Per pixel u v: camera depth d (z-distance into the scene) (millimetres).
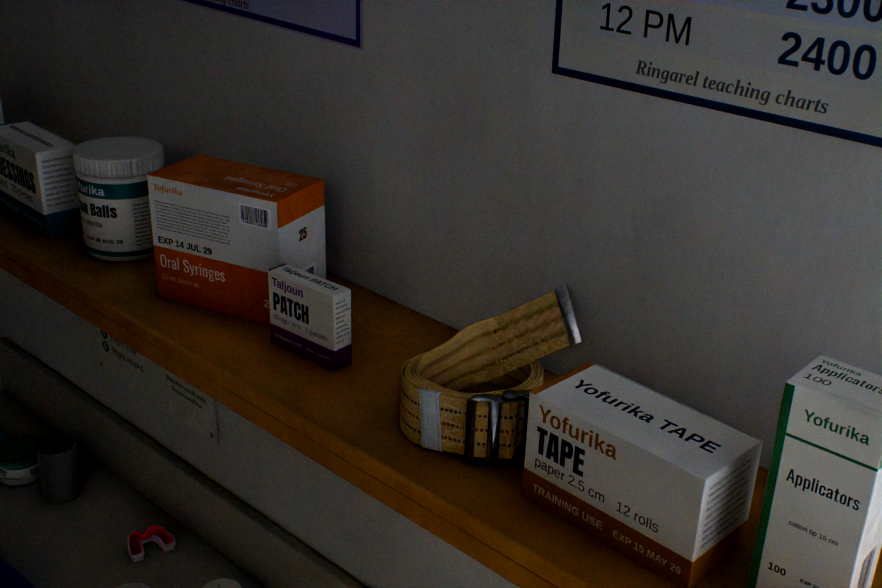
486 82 924
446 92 960
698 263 832
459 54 936
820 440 625
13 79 1523
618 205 868
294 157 1137
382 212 1067
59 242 1182
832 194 741
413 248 1052
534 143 908
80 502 1567
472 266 1003
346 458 818
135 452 1565
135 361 1510
